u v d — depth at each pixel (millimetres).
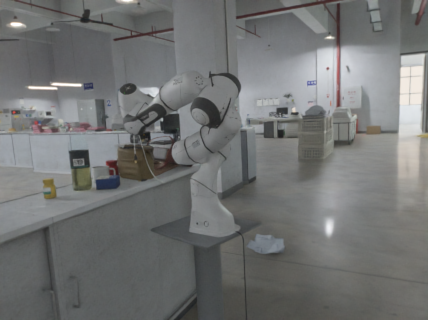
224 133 1225
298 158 7899
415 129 13724
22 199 1542
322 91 13537
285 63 14132
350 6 12744
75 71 13280
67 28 13122
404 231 3304
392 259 2742
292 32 13818
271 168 6956
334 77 13371
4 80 12003
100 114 12261
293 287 2403
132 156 1800
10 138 9052
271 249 3055
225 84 1160
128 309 1645
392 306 2122
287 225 3638
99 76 12774
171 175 1929
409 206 4054
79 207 1361
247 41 14709
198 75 1182
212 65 4552
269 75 14508
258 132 15120
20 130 12424
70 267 1338
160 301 1876
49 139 7708
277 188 5268
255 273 2633
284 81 14264
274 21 14070
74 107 13602
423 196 4431
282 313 2111
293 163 7402
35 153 8000
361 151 8608
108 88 12669
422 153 7806
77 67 13200
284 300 2250
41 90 13279
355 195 4648
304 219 3797
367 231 3353
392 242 3066
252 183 5700
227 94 1150
